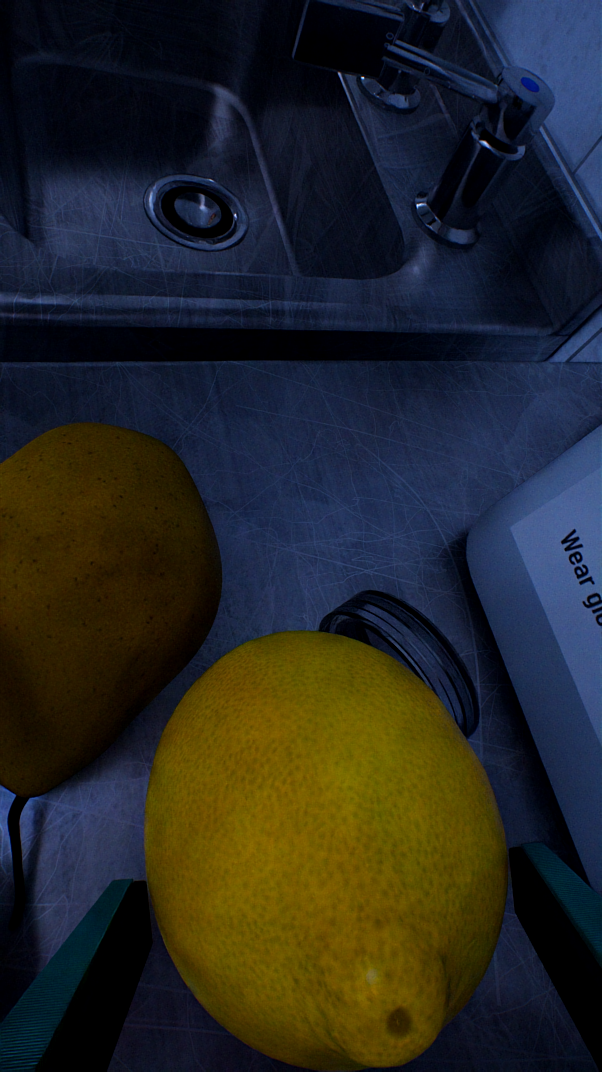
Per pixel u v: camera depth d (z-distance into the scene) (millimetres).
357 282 352
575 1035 166
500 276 399
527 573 184
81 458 128
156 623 125
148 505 129
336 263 465
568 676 174
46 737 124
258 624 187
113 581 119
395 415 240
